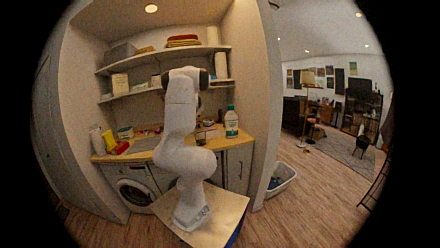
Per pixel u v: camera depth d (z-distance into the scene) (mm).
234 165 836
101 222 472
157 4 543
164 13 708
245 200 476
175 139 345
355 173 602
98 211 499
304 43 2022
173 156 326
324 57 2310
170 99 318
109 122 965
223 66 996
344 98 1903
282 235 529
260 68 614
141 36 917
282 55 3636
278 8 987
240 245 558
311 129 2168
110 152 652
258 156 785
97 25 384
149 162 720
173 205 465
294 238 434
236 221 363
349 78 1359
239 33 733
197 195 373
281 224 658
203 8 745
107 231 407
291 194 989
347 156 1037
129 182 682
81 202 430
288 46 2571
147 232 638
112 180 678
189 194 354
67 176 341
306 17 927
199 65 1186
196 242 268
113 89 795
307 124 2208
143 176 740
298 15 976
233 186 909
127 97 1076
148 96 1142
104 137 595
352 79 1247
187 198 362
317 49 2079
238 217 383
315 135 2042
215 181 900
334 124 2460
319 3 431
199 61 1173
